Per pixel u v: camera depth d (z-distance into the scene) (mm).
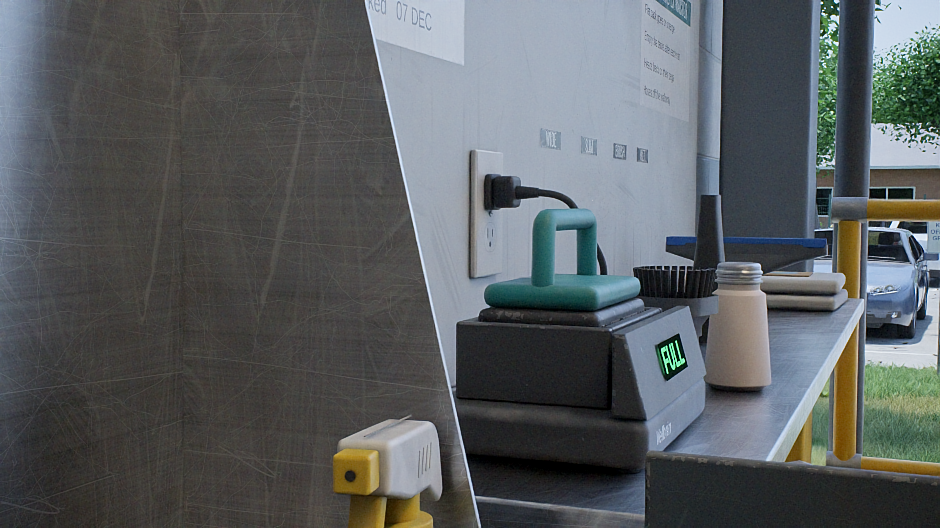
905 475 470
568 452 670
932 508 466
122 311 550
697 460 501
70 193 514
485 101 1021
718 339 959
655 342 715
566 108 1256
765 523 491
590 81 1344
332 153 556
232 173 578
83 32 520
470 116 988
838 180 2285
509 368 706
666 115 1750
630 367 653
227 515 591
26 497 494
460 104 966
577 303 703
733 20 2045
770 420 833
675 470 504
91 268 528
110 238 540
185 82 586
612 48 1434
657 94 1684
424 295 542
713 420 831
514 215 1103
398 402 550
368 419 557
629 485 638
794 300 1681
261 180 572
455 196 961
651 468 508
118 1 542
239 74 574
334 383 563
